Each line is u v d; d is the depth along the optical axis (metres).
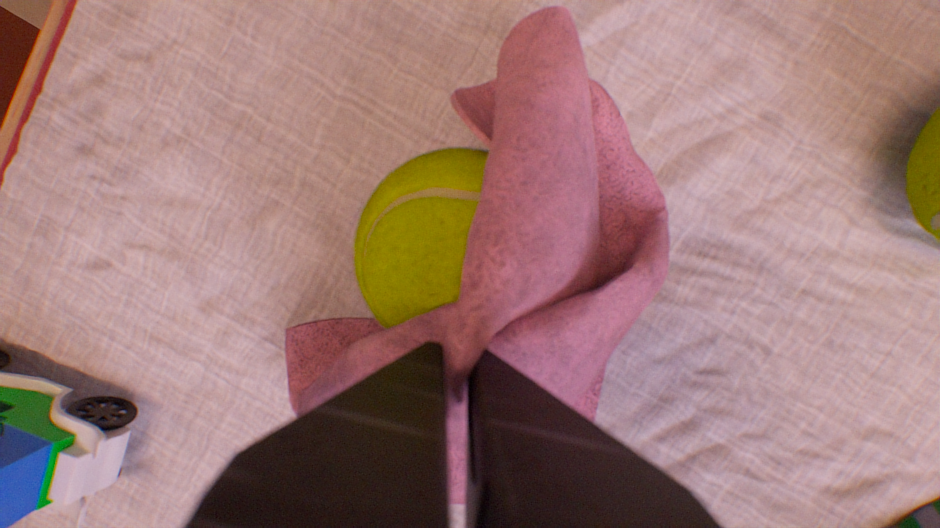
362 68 0.179
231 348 0.196
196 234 0.192
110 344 0.200
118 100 0.188
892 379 0.177
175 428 0.203
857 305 0.175
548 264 0.110
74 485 0.171
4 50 0.971
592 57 0.172
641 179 0.166
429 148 0.181
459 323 0.093
